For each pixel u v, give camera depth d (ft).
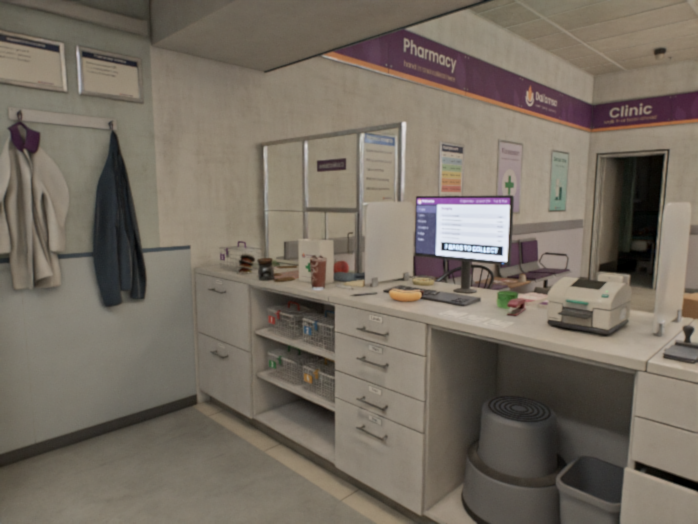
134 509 6.870
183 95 9.558
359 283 7.797
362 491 7.300
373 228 7.655
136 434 9.067
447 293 6.903
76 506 6.936
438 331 6.035
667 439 4.147
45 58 7.842
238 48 9.163
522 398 6.472
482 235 6.836
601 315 4.922
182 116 9.584
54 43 7.891
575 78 23.309
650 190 34.338
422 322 5.923
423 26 14.688
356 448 6.980
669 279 5.066
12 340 7.904
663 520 4.051
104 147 8.618
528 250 20.855
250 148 10.766
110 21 8.383
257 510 6.851
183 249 9.864
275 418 8.888
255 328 8.826
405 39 14.055
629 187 27.722
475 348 6.744
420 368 6.002
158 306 9.604
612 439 6.203
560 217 23.630
